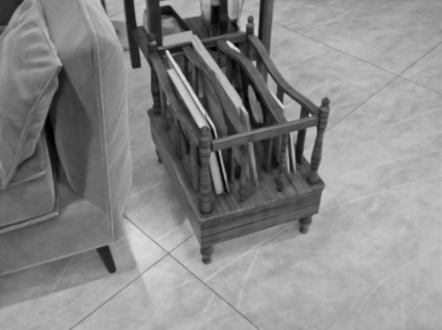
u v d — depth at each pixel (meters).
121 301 1.269
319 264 1.353
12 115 0.924
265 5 1.648
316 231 1.436
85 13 0.940
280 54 2.137
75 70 0.937
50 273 1.329
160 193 1.542
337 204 1.512
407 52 2.152
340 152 1.682
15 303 1.263
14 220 1.064
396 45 2.194
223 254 1.376
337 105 1.874
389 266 1.349
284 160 1.212
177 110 1.239
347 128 1.775
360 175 1.603
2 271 1.142
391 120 1.809
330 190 1.554
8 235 1.088
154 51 1.377
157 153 1.606
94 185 1.101
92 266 1.346
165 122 1.435
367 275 1.328
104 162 1.049
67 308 1.254
